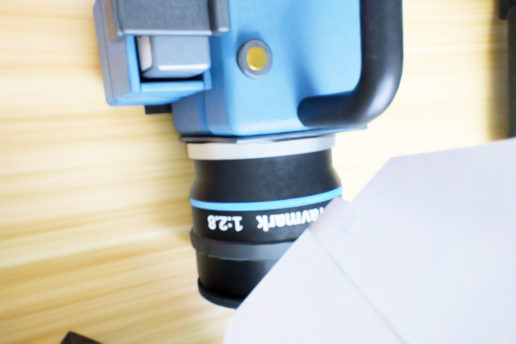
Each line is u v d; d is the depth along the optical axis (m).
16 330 0.199
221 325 0.238
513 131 0.287
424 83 0.285
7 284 0.196
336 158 0.262
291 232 0.165
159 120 0.218
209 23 0.134
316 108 0.142
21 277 0.198
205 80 0.153
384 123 0.274
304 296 0.057
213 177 0.172
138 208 0.216
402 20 0.117
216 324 0.237
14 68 0.192
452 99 0.295
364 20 0.118
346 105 0.128
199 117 0.173
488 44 0.304
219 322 0.238
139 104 0.193
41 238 0.200
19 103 0.194
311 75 0.154
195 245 0.183
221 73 0.146
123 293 0.216
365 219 0.059
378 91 0.119
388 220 0.051
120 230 0.213
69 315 0.207
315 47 0.154
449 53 0.291
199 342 0.234
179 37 0.134
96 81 0.205
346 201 0.078
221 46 0.144
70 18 0.200
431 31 0.284
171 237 0.224
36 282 0.201
